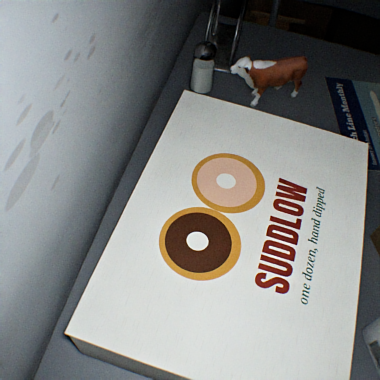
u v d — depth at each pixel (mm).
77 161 397
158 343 346
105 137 463
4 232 288
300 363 345
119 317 356
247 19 1669
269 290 383
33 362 405
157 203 430
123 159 564
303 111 650
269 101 657
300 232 424
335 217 439
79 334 344
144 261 390
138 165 557
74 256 460
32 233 335
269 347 352
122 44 433
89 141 415
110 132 476
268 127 510
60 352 406
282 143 496
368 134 627
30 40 255
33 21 252
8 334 332
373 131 633
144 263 389
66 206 398
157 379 388
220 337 354
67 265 443
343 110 655
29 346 385
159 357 339
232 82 676
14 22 232
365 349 434
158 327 354
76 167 398
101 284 373
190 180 451
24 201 307
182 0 659
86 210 462
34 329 389
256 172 465
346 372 343
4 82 240
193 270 389
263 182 458
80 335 344
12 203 289
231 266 394
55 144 337
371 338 425
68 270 450
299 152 490
